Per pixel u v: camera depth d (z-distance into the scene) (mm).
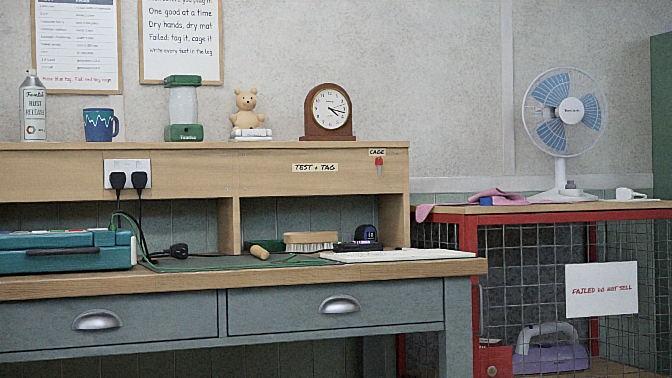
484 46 3048
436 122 2994
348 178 2685
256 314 2173
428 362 2975
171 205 2728
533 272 3094
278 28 2831
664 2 3266
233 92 2787
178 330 2116
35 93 2483
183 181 2537
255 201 2803
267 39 2820
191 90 2594
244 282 2129
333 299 2222
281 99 2833
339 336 2238
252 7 2806
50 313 2030
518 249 3077
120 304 2076
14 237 2093
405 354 2926
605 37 3191
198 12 2746
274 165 2616
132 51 2695
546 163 3118
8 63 2590
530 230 3091
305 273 2175
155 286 2067
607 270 2618
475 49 3038
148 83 2700
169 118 2605
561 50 3137
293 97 2845
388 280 2276
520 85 3089
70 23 2633
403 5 2959
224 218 2678
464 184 3016
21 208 2595
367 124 2920
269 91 2822
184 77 2577
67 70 2630
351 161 2688
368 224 2820
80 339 2049
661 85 3193
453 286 2326
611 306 2621
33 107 2481
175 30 2724
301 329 2207
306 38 2859
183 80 2575
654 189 3237
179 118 2581
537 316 3098
